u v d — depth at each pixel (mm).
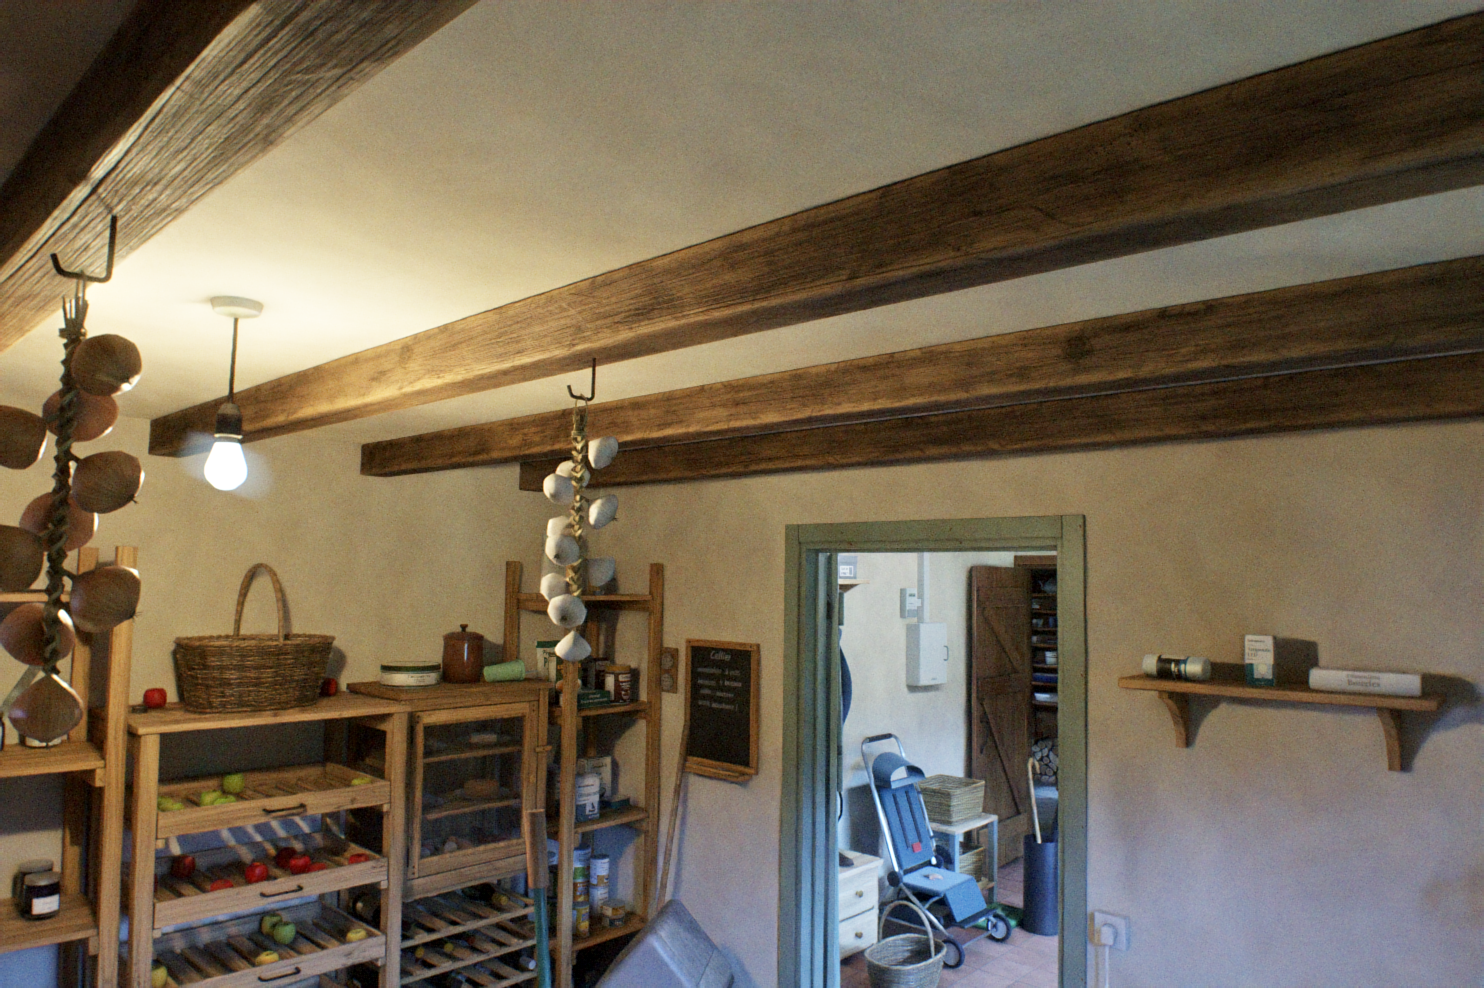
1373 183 757
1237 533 2343
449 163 1008
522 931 3299
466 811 3127
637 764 3736
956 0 707
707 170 1020
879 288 1074
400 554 3337
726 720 3415
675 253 1267
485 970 3349
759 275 1161
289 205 1126
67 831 2527
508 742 3367
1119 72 802
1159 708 2437
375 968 2952
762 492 3406
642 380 2128
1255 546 2312
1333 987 2119
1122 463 2551
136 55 686
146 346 1851
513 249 1278
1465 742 1993
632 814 3557
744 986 3290
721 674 3448
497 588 3621
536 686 3292
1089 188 886
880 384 1829
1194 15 715
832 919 3249
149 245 1266
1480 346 1256
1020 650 6536
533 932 3288
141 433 2750
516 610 3636
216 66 607
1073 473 2641
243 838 2900
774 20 739
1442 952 1986
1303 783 2199
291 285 1446
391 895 2759
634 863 3707
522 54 792
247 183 1061
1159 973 2380
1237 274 1322
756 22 742
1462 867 1977
